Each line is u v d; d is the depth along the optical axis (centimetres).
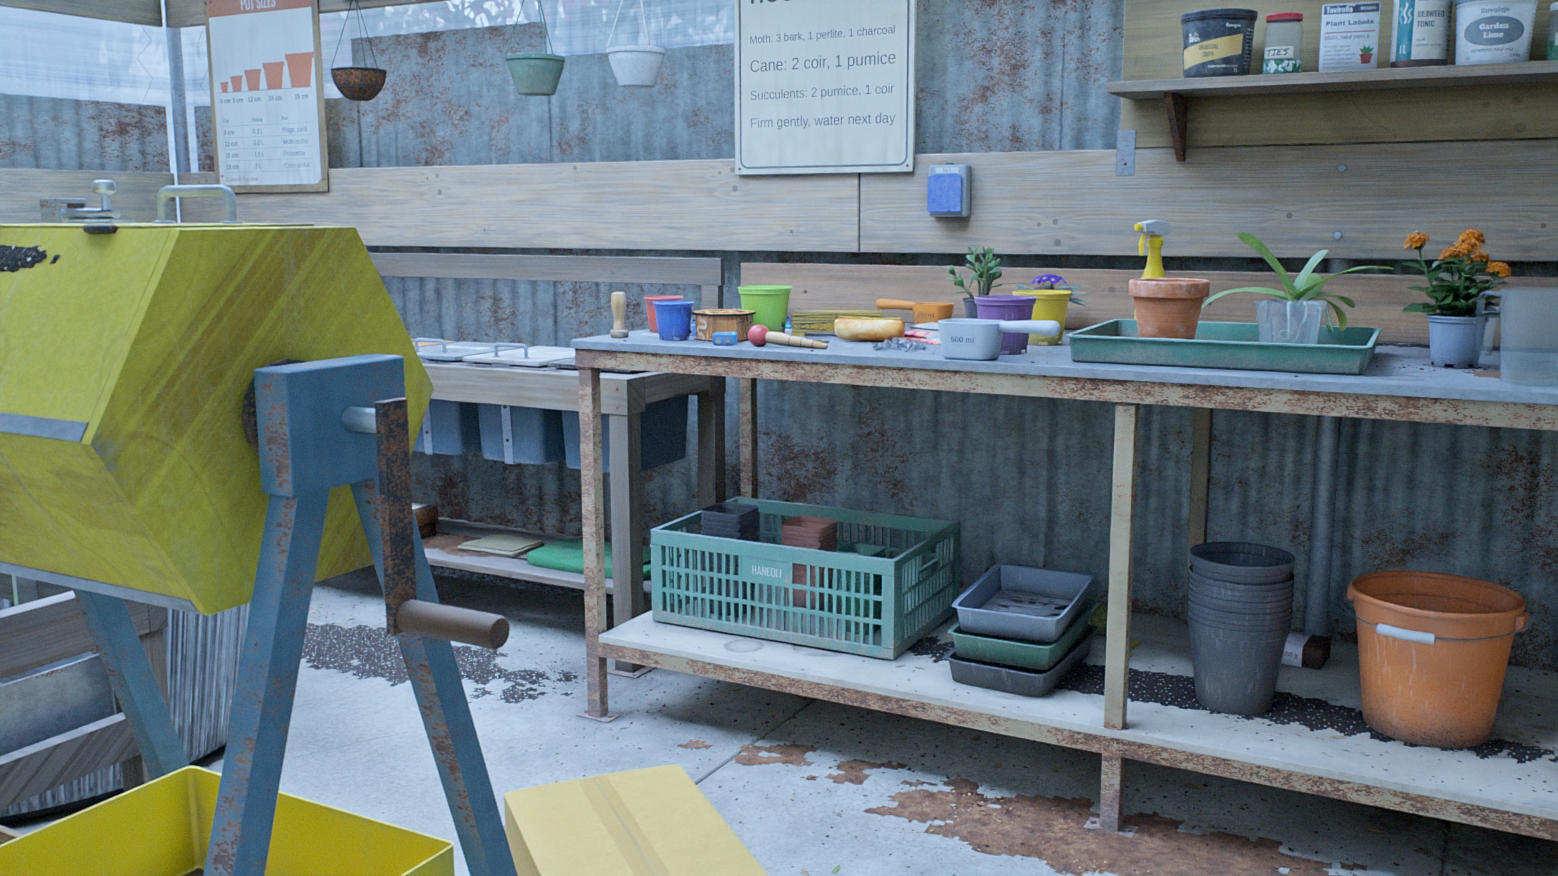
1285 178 282.6
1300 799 256.6
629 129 373.9
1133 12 292.8
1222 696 247.0
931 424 342.7
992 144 324.4
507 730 291.9
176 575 114.0
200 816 165.8
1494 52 245.4
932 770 270.4
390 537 116.1
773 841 240.1
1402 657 230.5
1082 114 312.4
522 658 339.0
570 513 402.9
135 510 109.3
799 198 338.8
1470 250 224.0
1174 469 314.1
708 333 279.7
